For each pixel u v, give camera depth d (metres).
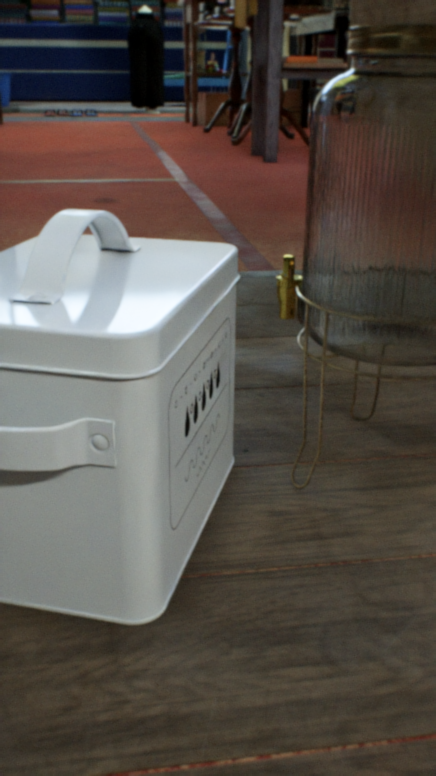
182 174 2.587
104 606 0.482
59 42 8.078
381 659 0.456
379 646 0.466
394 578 0.529
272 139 2.915
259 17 2.973
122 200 2.065
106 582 0.474
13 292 0.482
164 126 4.832
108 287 0.495
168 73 8.358
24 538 0.477
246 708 0.420
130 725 0.408
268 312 1.111
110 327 0.418
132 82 6.152
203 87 8.468
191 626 0.481
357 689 0.433
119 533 0.457
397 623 0.486
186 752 0.392
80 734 0.402
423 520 0.598
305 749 0.396
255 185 2.359
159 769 0.384
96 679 0.439
